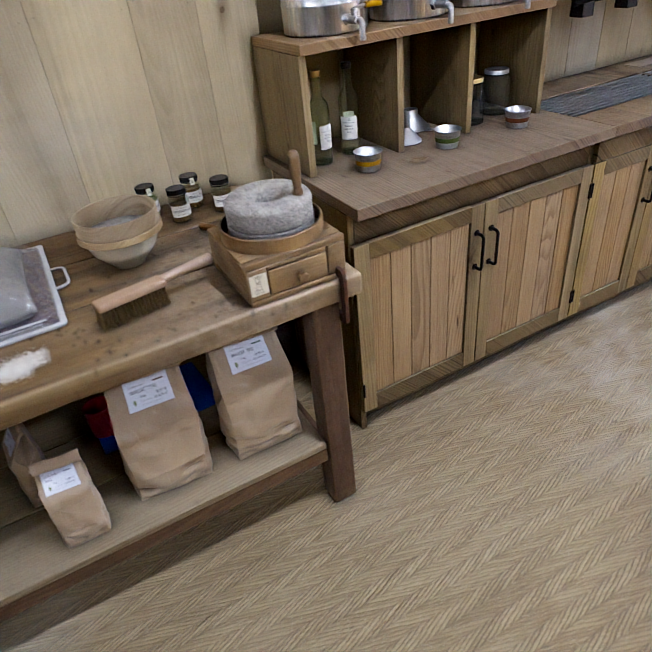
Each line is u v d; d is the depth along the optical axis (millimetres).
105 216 1506
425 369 1968
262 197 1295
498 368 2176
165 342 1166
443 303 1858
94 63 1541
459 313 1923
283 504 1745
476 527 1617
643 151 1998
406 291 1748
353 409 1985
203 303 1280
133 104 1636
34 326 1242
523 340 2304
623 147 1932
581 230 2032
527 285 2037
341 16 1521
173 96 1679
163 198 1806
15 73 1464
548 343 2274
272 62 1635
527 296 2068
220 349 1447
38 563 1352
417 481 1770
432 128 1951
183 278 1387
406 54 1993
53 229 1686
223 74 1720
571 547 1539
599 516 1610
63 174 1630
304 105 1564
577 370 2125
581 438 1852
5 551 1389
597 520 1600
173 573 1586
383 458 1860
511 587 1463
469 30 1719
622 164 1973
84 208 1453
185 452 1453
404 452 1872
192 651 1405
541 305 2139
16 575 1331
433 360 1971
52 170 1611
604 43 2436
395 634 1393
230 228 1263
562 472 1747
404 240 1637
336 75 1901
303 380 2225
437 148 1795
